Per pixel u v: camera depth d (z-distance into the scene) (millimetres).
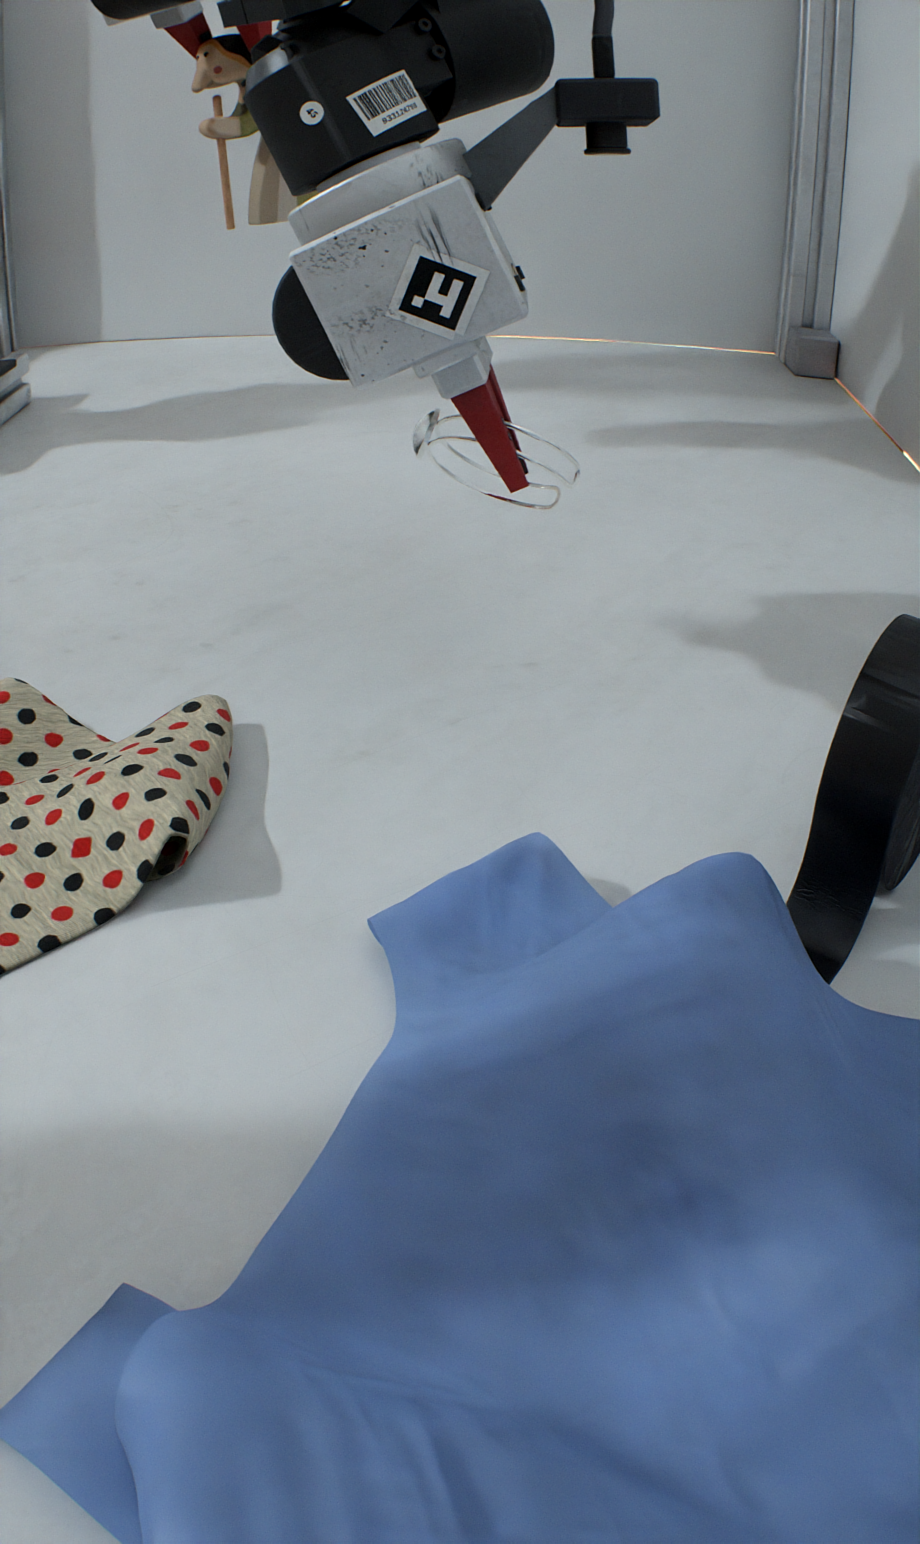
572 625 517
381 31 349
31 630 510
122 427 768
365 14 341
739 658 496
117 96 873
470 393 395
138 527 611
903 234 730
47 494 659
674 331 985
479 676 477
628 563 576
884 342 792
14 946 333
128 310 987
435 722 447
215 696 436
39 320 991
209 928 348
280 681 472
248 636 504
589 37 839
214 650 493
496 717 451
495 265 353
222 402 813
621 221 931
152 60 855
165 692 464
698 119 875
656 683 476
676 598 544
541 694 466
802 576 571
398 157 359
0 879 358
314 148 362
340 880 368
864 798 325
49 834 372
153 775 375
